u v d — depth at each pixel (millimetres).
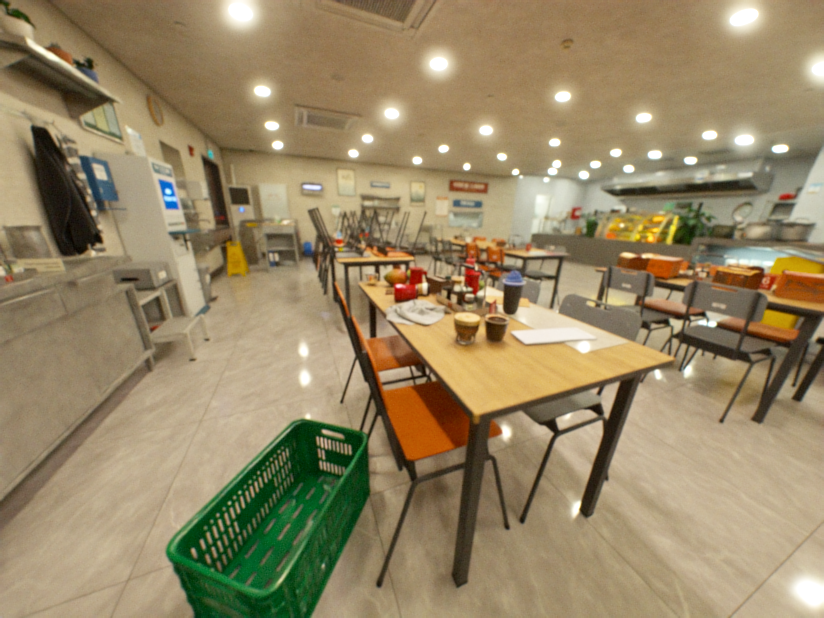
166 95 3658
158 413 1638
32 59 1613
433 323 1089
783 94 3115
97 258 1688
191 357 2207
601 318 1209
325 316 3277
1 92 1602
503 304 1203
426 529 1072
